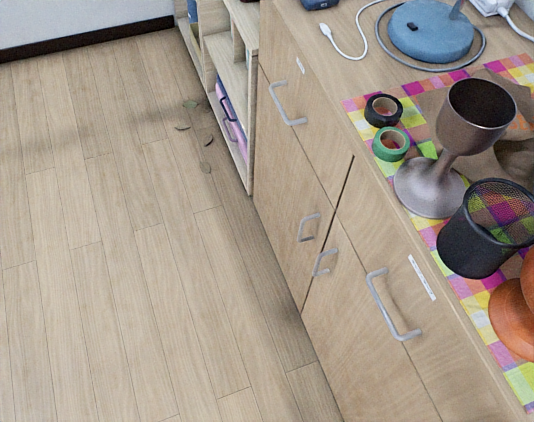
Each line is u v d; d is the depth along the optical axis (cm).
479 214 60.1
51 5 189.2
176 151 180.3
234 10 118.7
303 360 141.4
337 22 83.0
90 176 173.0
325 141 83.0
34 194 168.2
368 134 69.8
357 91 74.5
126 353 140.7
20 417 130.7
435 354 66.1
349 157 75.2
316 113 83.3
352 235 83.3
